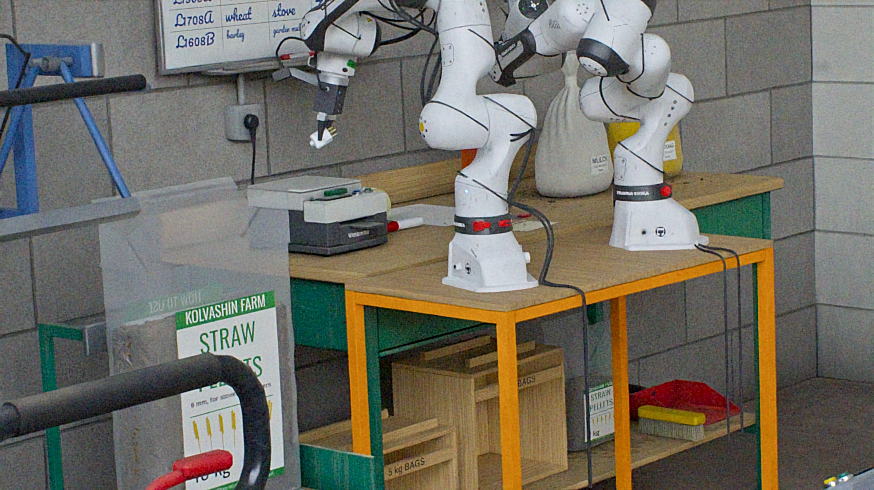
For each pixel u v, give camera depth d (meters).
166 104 5.239
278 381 4.600
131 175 5.175
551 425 5.638
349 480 4.627
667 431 5.914
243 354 4.519
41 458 5.038
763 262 5.010
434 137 4.556
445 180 5.933
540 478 5.557
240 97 5.379
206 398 4.451
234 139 5.373
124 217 4.092
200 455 2.315
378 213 5.097
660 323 6.803
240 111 5.356
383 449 5.113
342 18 4.925
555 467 5.616
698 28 6.836
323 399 5.714
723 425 6.013
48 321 4.572
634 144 4.963
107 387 2.195
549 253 4.556
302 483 4.725
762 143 7.151
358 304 4.707
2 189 4.899
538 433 5.671
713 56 6.908
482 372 5.356
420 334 4.966
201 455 2.315
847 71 7.249
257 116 5.402
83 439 5.126
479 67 4.583
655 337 6.789
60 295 5.044
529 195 5.836
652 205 4.967
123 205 4.081
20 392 4.979
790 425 6.866
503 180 4.616
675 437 5.898
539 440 5.672
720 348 7.059
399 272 4.806
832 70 7.286
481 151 4.651
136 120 5.173
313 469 4.695
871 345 7.345
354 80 5.711
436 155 5.971
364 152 5.759
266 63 5.311
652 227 4.966
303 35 5.003
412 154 5.899
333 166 5.677
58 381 5.058
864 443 6.613
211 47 5.268
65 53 4.213
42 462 5.041
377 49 5.069
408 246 5.103
